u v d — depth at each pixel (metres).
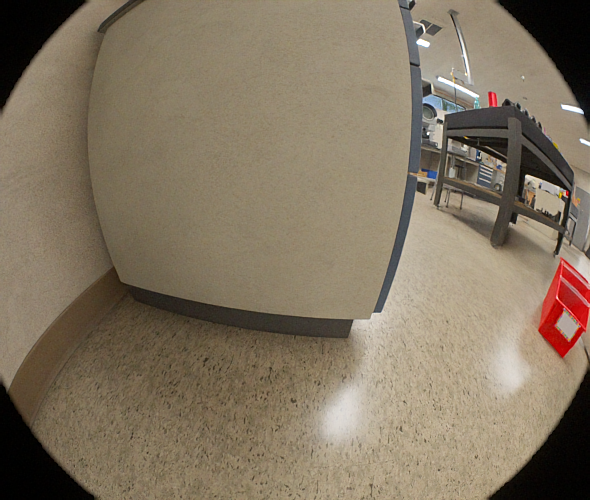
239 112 0.218
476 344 0.311
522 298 0.398
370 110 0.199
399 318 0.439
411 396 0.249
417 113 0.189
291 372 0.325
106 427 0.126
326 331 0.391
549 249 0.829
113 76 0.172
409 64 0.154
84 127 0.239
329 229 0.280
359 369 0.324
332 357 0.355
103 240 0.393
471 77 0.817
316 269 0.312
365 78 0.179
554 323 0.163
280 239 0.296
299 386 0.298
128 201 0.298
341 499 0.097
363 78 0.179
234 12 0.134
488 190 0.929
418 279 0.588
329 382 0.303
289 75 0.189
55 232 0.224
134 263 0.369
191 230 0.308
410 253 0.757
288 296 0.345
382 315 0.455
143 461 0.105
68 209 0.259
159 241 0.329
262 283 0.338
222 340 0.385
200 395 0.261
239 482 0.126
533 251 0.783
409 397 0.248
